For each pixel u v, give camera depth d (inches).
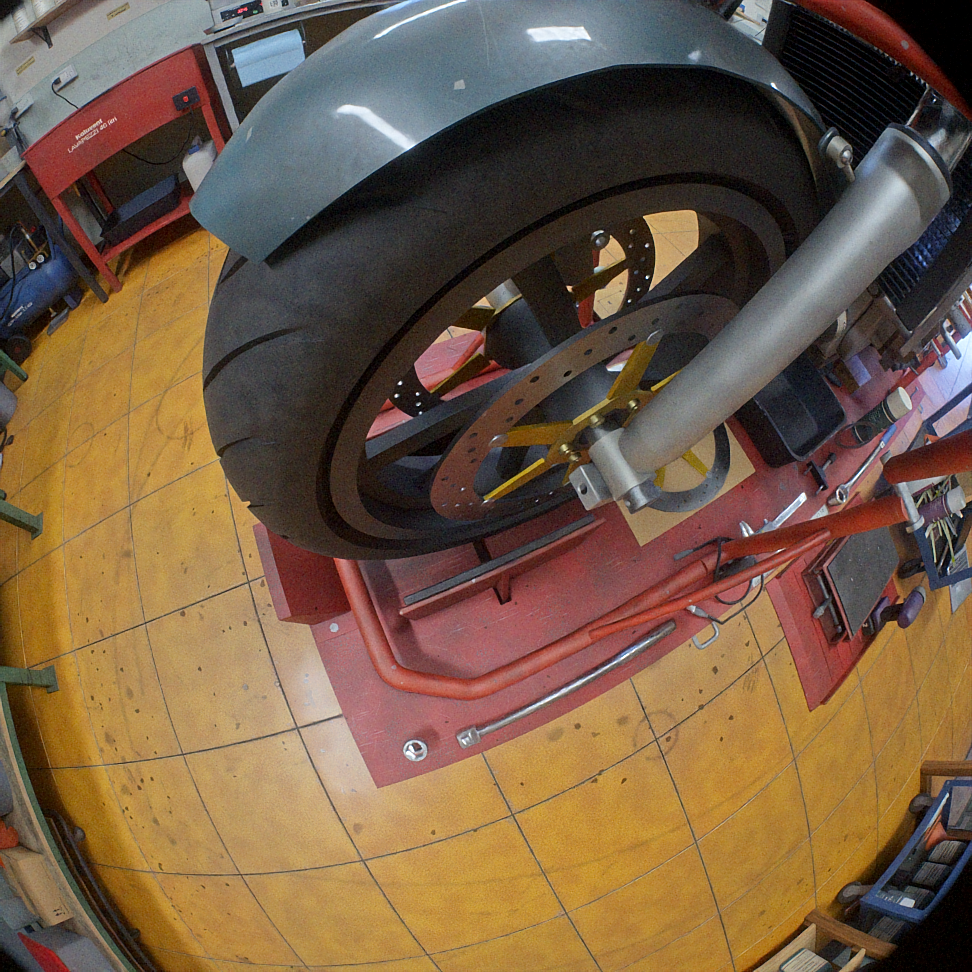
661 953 16.11
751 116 3.57
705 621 22.62
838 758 22.10
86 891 14.04
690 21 2.11
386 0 25.95
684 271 10.86
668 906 19.07
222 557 33.24
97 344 45.68
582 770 25.99
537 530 25.41
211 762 26.24
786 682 26.69
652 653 22.17
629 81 3.25
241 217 4.14
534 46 2.52
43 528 34.63
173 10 19.33
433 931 20.08
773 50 5.29
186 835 22.88
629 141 3.90
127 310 47.83
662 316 8.08
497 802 25.35
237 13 22.92
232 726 27.67
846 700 24.68
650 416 10.72
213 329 6.26
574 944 18.45
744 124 3.67
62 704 26.75
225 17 22.64
